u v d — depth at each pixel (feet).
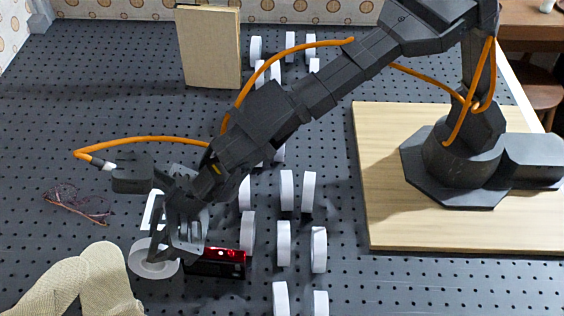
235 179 1.792
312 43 1.808
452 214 2.612
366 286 2.361
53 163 2.917
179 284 2.359
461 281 2.385
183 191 1.841
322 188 2.798
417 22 1.713
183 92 3.408
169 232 1.787
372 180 2.778
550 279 2.418
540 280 2.393
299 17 4.019
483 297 2.326
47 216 2.639
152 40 3.870
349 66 1.762
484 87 2.240
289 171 2.595
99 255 2.456
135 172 1.746
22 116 3.213
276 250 2.500
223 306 2.281
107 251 2.473
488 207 2.623
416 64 3.672
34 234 2.556
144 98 3.357
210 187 1.839
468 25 1.697
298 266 2.435
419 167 2.814
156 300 2.299
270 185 2.834
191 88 3.441
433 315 2.259
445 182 2.712
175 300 2.300
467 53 2.130
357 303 2.298
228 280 2.377
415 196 2.697
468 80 2.295
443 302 2.305
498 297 2.326
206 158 1.894
